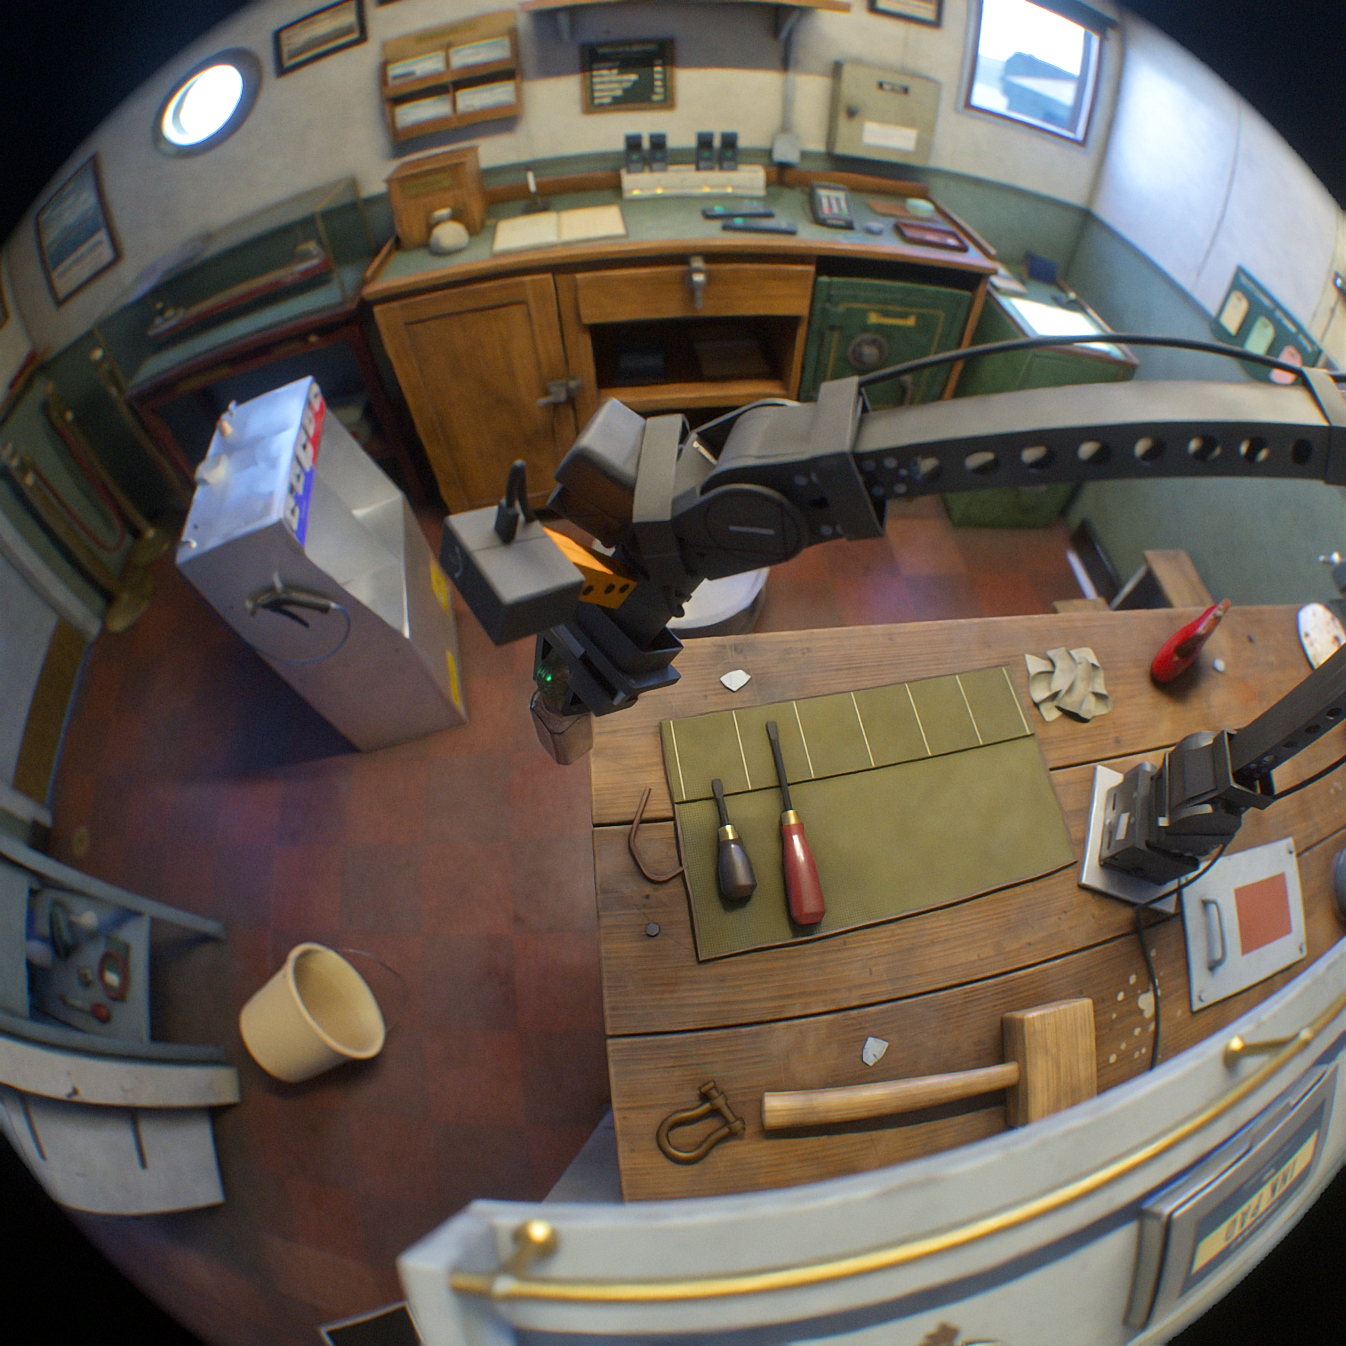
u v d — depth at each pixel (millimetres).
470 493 1742
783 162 1293
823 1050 485
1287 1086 123
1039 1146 137
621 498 335
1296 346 736
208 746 1557
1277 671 661
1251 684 651
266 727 1590
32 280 786
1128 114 867
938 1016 494
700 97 1116
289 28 565
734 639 679
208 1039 1157
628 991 513
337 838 1445
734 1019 501
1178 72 480
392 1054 1200
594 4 745
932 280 1280
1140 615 700
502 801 1501
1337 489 759
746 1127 454
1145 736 619
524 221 1202
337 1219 966
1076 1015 432
